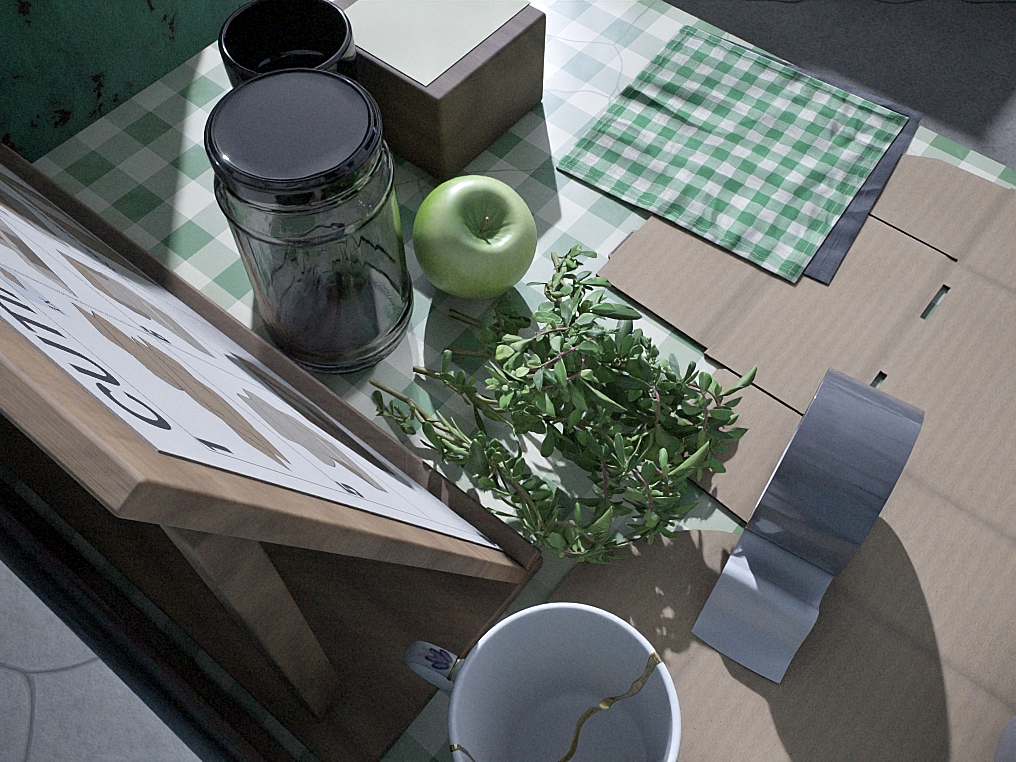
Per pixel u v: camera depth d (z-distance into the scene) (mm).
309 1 587
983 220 625
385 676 459
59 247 406
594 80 701
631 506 520
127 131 672
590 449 487
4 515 885
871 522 429
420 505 414
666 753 367
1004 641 478
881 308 587
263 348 540
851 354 569
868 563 500
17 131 785
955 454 534
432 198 548
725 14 1899
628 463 479
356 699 453
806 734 454
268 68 615
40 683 274
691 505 486
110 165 654
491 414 524
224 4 893
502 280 550
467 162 651
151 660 773
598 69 708
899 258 608
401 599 479
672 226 623
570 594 490
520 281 602
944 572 497
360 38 611
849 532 434
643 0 750
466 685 378
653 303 589
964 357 568
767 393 557
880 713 460
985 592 492
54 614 285
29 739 266
